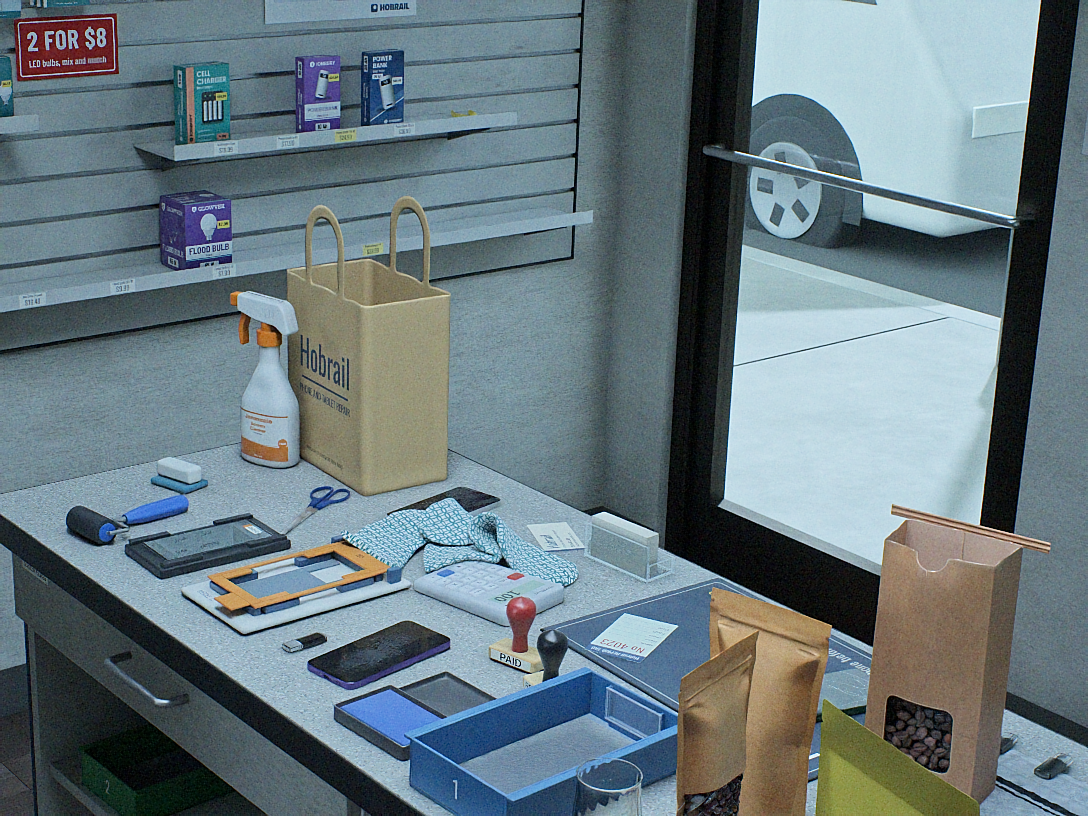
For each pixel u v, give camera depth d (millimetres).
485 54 4059
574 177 4315
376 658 1964
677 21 4185
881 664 1719
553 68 4189
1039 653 3721
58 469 3690
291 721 1850
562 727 1845
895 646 1701
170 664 2030
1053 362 3574
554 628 2065
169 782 2360
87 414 3698
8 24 3365
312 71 3687
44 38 3413
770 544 4322
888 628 1703
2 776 3540
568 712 1857
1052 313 3556
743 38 4122
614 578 2207
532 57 4143
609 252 4472
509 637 2046
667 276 4356
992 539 1701
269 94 3745
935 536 1732
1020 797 1751
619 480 4616
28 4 3389
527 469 4491
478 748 1785
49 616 2334
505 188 4193
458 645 2023
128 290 3481
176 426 3835
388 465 2432
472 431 4348
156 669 2128
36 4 3383
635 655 2008
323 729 1836
